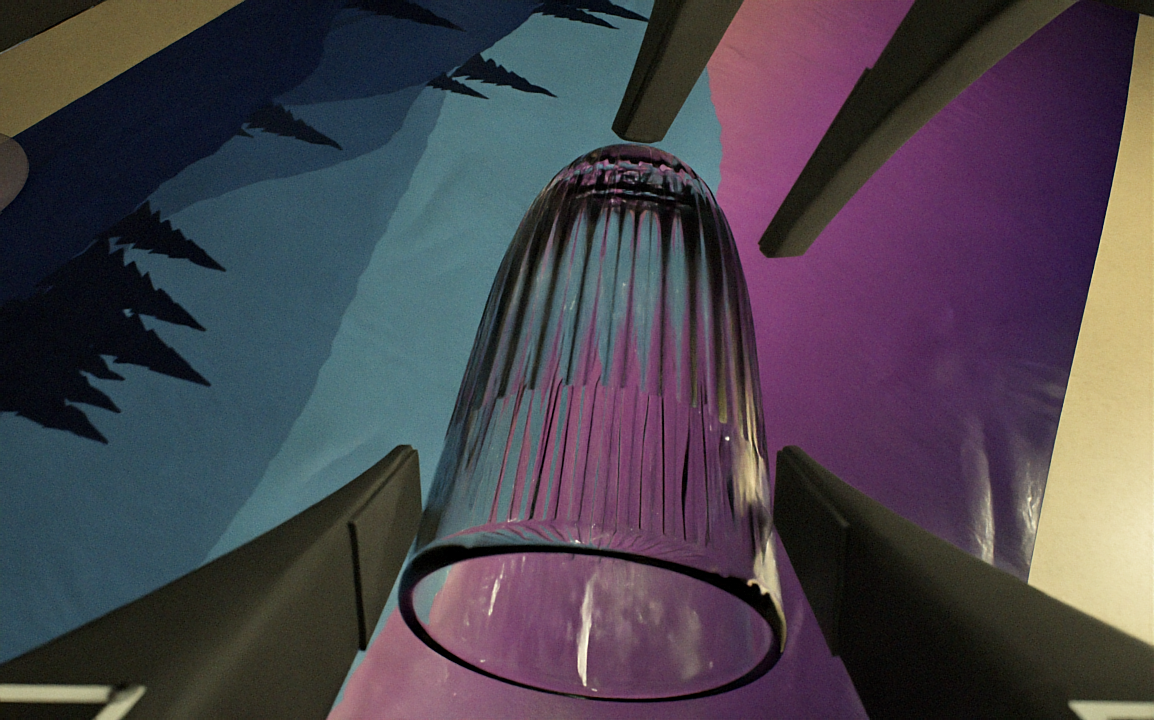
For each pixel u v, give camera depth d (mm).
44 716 64
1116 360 446
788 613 345
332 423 396
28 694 67
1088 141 577
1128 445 410
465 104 572
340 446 388
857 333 449
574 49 624
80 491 367
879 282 476
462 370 421
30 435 384
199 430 390
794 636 339
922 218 515
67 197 492
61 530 354
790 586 353
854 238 500
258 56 600
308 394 407
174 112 552
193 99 562
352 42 617
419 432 395
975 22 123
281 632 87
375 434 393
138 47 602
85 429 388
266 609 85
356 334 433
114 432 387
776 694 323
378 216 493
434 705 315
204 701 70
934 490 387
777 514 147
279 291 450
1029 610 80
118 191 498
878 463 395
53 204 488
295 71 589
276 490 372
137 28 619
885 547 98
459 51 616
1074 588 359
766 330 448
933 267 486
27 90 562
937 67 130
